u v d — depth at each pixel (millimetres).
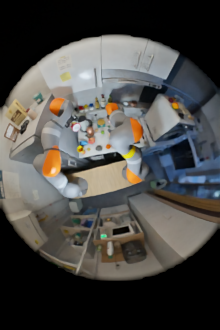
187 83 382
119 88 707
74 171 1756
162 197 1361
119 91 758
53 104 289
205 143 1035
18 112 178
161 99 619
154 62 180
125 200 1702
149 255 317
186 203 692
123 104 987
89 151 996
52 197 974
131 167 602
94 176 1048
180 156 1653
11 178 245
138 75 352
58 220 829
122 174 1061
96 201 1652
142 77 369
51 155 313
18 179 364
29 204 412
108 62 216
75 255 327
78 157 1082
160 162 1940
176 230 295
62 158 685
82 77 298
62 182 465
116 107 612
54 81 220
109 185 1037
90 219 1162
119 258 361
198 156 1166
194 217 290
